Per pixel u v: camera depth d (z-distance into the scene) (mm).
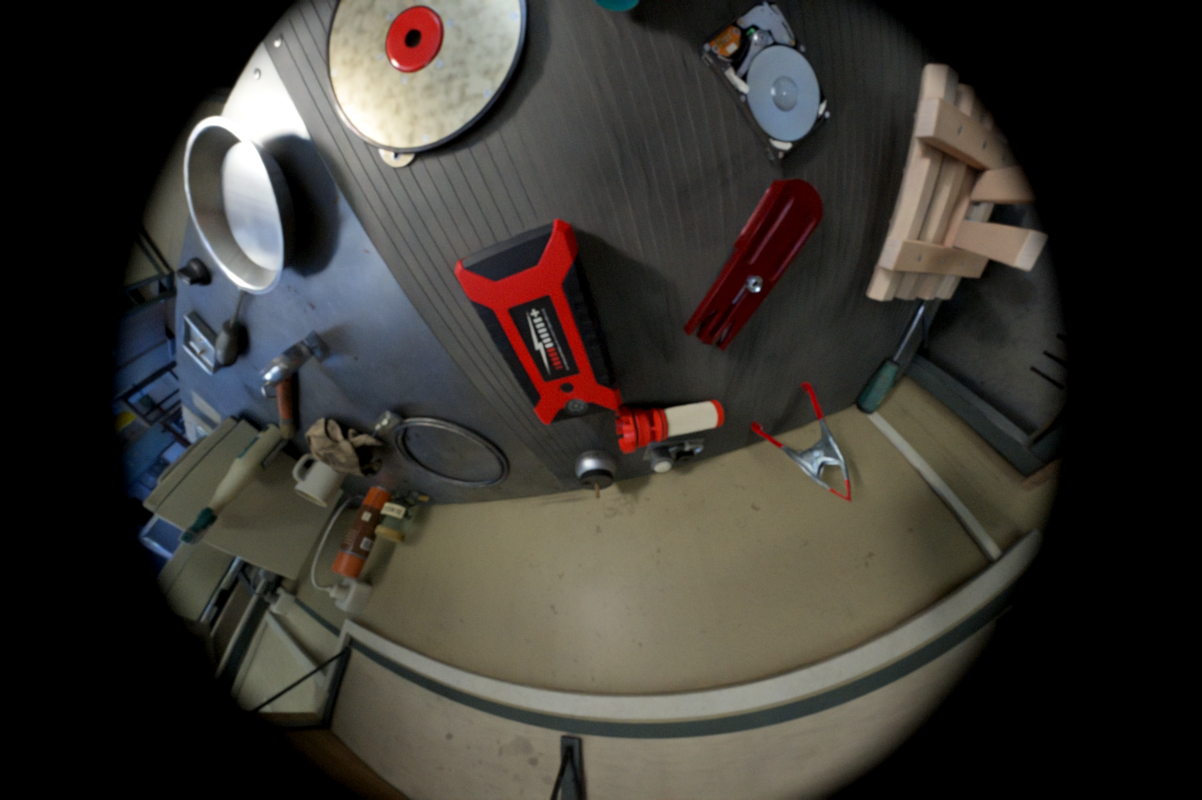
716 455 357
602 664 197
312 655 215
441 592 320
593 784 89
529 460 339
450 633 259
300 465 282
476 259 130
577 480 382
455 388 245
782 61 66
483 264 131
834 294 179
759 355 229
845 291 176
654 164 124
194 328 127
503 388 246
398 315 184
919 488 175
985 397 146
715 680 149
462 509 463
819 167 110
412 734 132
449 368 227
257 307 150
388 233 139
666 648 193
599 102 99
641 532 322
